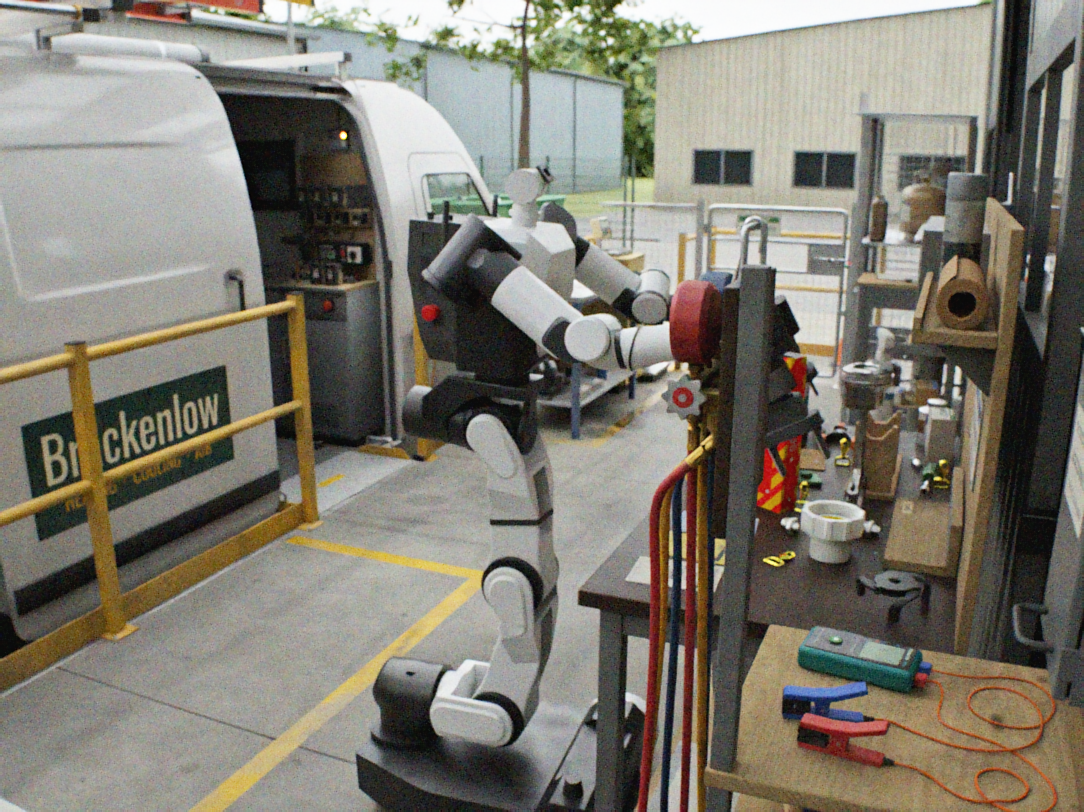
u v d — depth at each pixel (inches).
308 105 202.55
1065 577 27.27
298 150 206.54
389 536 159.06
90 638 122.40
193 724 105.17
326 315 199.83
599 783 65.98
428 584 141.30
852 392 69.77
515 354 75.23
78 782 94.08
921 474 83.29
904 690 45.88
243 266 152.77
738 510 37.03
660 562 42.19
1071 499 27.97
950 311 50.24
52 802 90.71
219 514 152.94
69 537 125.61
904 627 56.02
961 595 53.92
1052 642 27.97
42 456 120.04
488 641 124.69
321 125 202.58
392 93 206.73
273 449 164.66
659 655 43.38
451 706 86.91
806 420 63.29
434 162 216.88
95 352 116.48
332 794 93.82
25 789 92.44
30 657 113.48
